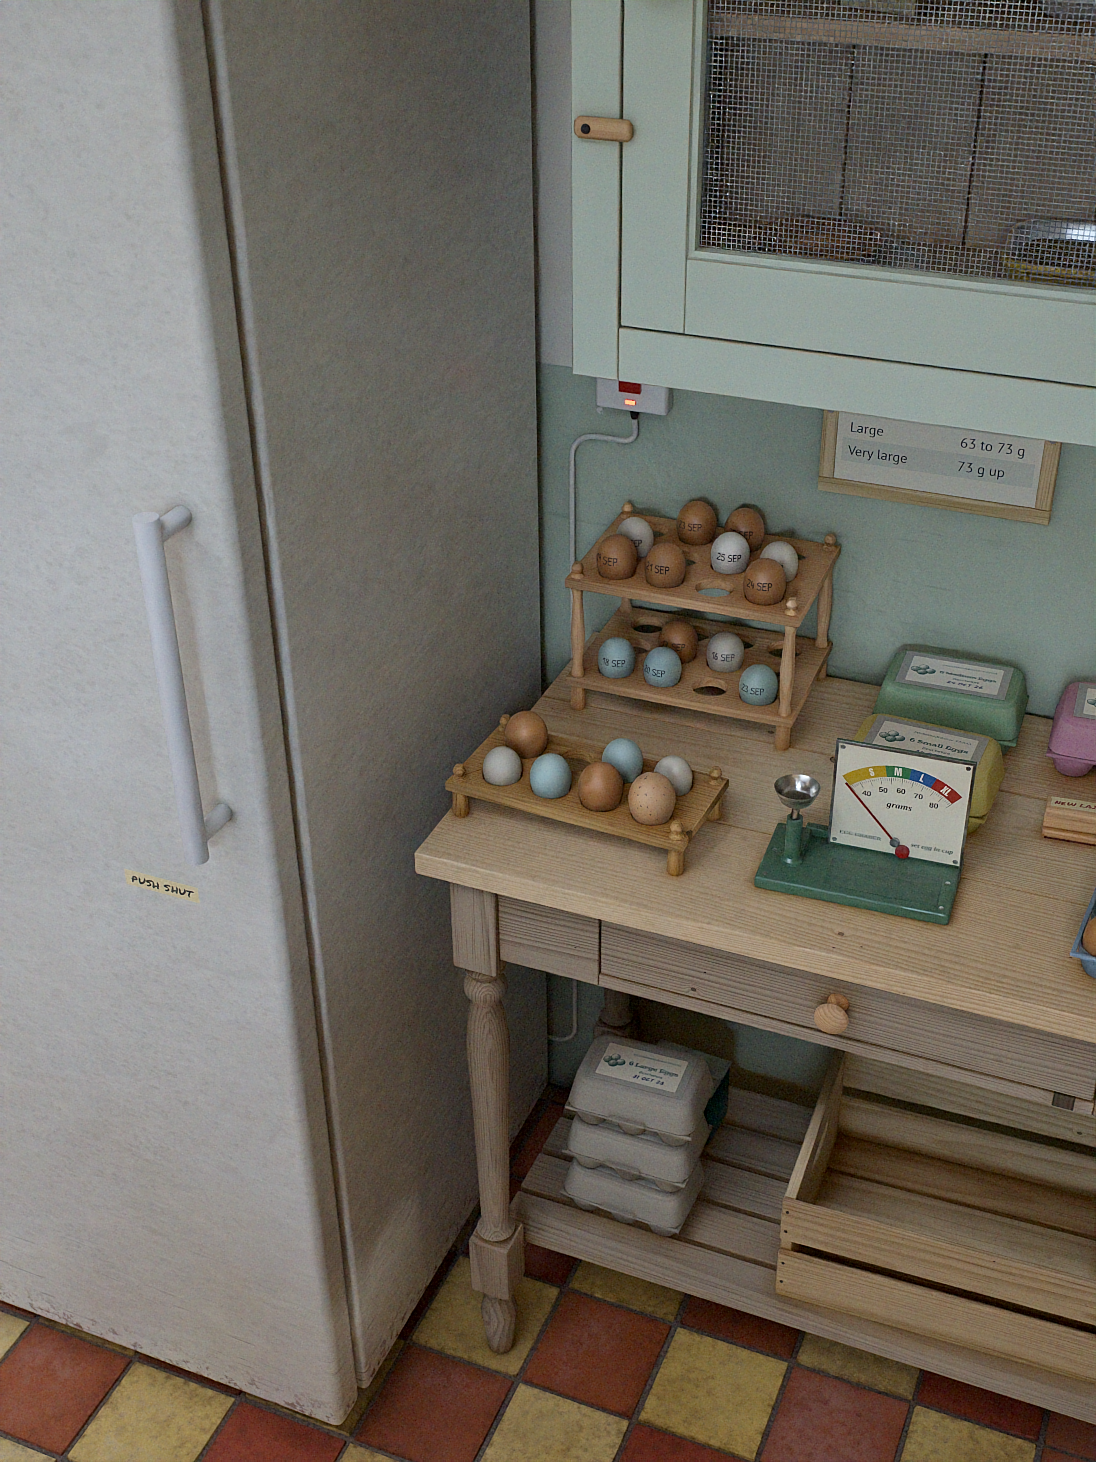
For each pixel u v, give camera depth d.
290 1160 1.826
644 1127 2.032
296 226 1.423
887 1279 1.972
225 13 1.272
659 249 1.489
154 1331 2.109
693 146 1.436
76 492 1.467
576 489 2.065
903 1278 2.060
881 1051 1.691
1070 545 1.860
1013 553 1.890
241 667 1.497
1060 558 1.871
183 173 1.271
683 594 1.859
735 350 1.510
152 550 1.389
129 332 1.360
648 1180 2.104
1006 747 1.874
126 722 1.586
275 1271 1.942
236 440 1.403
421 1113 2.094
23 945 1.818
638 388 1.931
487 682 2.014
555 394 2.011
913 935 1.636
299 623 1.563
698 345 1.521
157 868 1.672
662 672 1.929
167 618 1.425
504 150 1.766
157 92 1.243
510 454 1.941
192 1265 2.002
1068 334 1.391
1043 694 1.961
